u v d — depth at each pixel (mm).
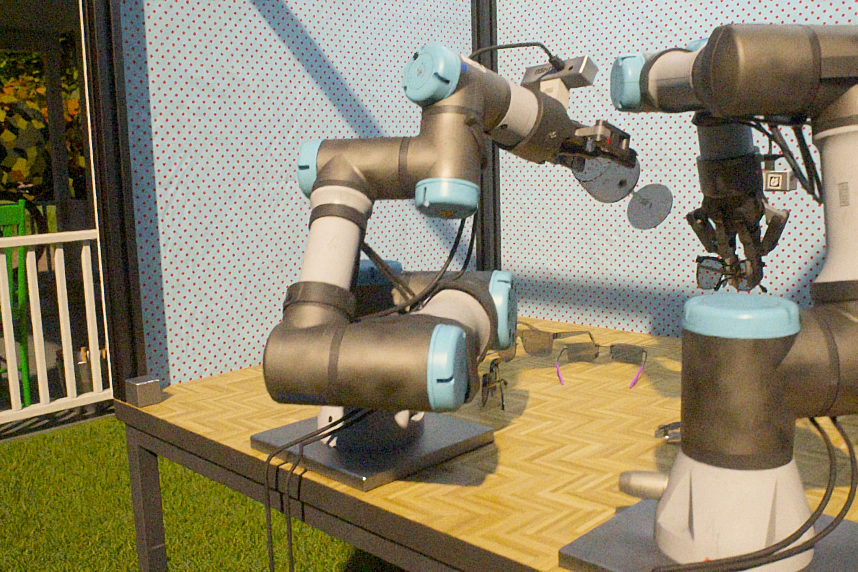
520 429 1060
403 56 1616
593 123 1613
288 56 1427
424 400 697
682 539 662
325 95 1490
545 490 865
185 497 3026
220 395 1255
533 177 1730
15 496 3062
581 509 815
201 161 1326
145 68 1245
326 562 2508
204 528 2723
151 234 1275
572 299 1700
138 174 1252
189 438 1098
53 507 2956
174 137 1289
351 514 872
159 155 1274
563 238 1697
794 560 641
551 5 1645
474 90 818
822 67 654
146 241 1270
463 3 1723
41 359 3752
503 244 1809
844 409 655
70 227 7701
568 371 1333
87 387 4067
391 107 1605
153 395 1212
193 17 1294
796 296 1379
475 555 751
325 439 977
